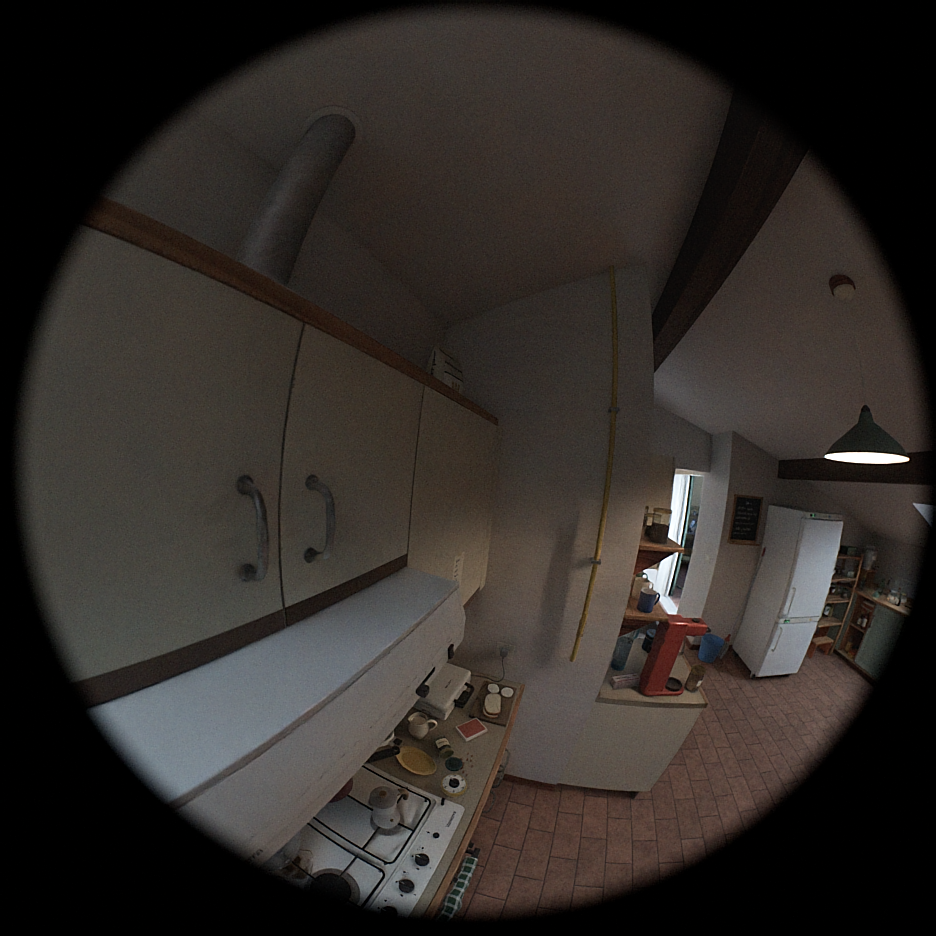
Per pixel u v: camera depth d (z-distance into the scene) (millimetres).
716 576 2334
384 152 427
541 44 193
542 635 1110
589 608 1052
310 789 132
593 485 1074
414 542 587
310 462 320
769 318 905
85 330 76
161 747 69
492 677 1163
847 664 1074
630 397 1032
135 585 124
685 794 748
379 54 189
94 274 69
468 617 1227
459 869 507
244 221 363
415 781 565
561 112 365
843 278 403
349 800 440
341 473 373
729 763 838
